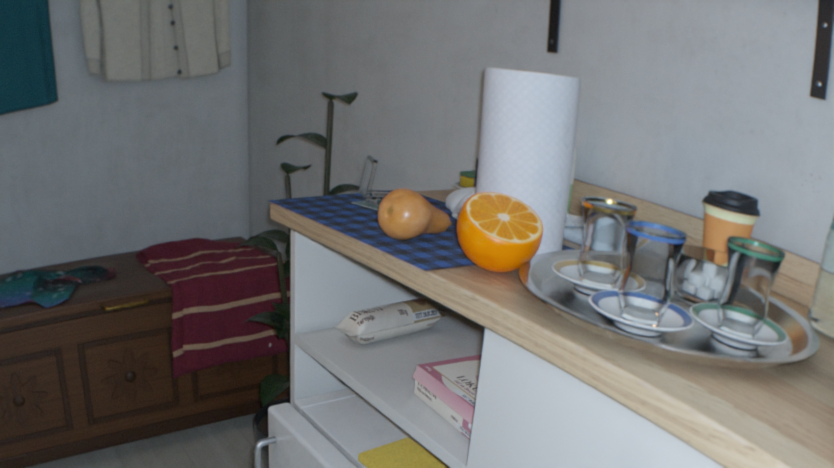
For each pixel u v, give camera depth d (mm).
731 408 516
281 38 1870
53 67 1814
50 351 1802
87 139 2011
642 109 938
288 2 1779
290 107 1931
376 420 1199
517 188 825
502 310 691
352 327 1162
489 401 763
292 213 1053
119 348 1896
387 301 1279
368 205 1085
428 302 1223
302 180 1979
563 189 832
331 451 1113
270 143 2103
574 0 973
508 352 716
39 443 1916
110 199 2139
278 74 1943
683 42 829
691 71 836
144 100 2028
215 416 2136
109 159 2074
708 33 786
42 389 1846
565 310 636
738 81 774
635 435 586
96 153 2046
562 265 771
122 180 2126
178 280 1883
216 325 1968
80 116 1965
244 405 2165
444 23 1269
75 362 1855
